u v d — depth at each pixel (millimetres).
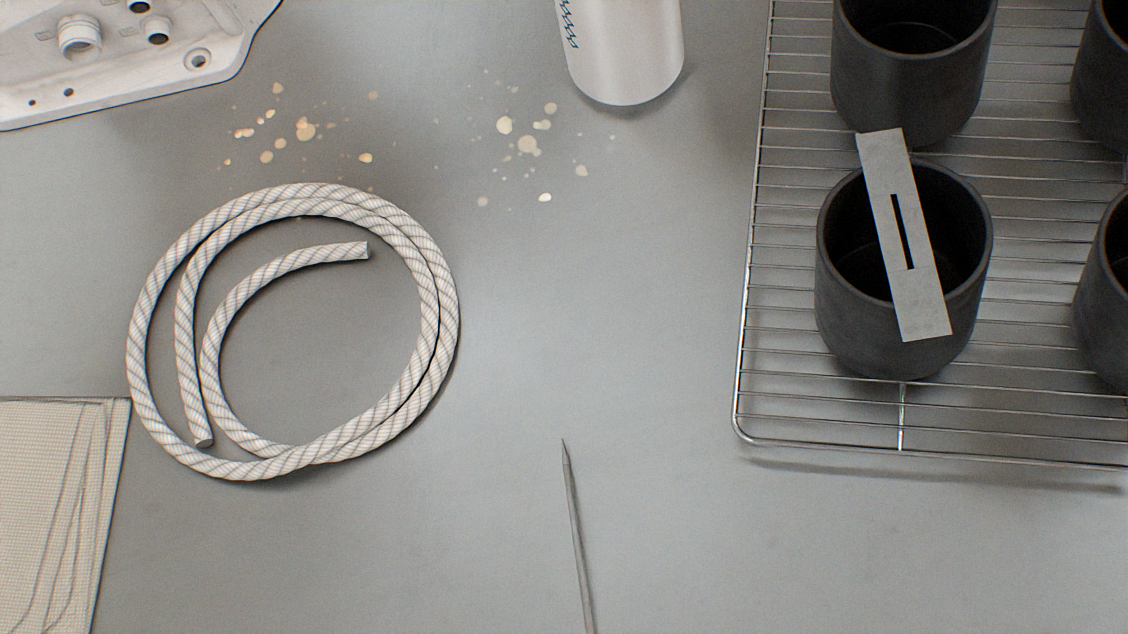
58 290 911
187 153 941
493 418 845
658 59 883
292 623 809
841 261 830
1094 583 770
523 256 885
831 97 906
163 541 837
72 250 921
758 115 888
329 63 957
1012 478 798
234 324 888
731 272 865
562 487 824
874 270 826
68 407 872
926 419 816
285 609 813
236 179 929
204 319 891
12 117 956
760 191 885
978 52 807
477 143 920
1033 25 888
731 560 796
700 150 901
